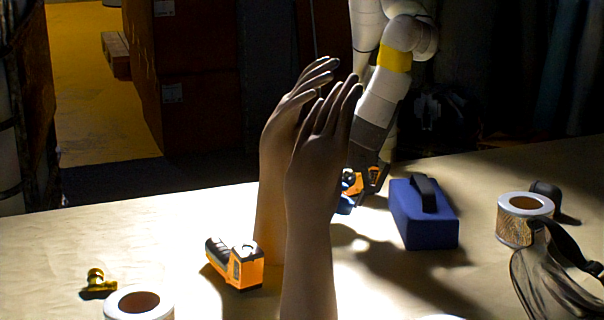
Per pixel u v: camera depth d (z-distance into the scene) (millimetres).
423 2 3765
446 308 1250
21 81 2397
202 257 1403
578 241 1458
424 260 1392
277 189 1334
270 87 4041
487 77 3932
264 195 1337
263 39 3941
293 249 1152
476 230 1498
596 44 3852
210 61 3994
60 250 1428
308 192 1118
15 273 1353
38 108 2690
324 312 1165
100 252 1421
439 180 1719
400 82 1423
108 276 1342
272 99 4067
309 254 1141
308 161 1118
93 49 6163
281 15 3930
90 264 1381
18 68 2361
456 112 3187
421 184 1468
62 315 1233
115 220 1540
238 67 4097
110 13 7443
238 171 3889
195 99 4007
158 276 1342
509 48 4517
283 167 1326
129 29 5124
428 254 1412
